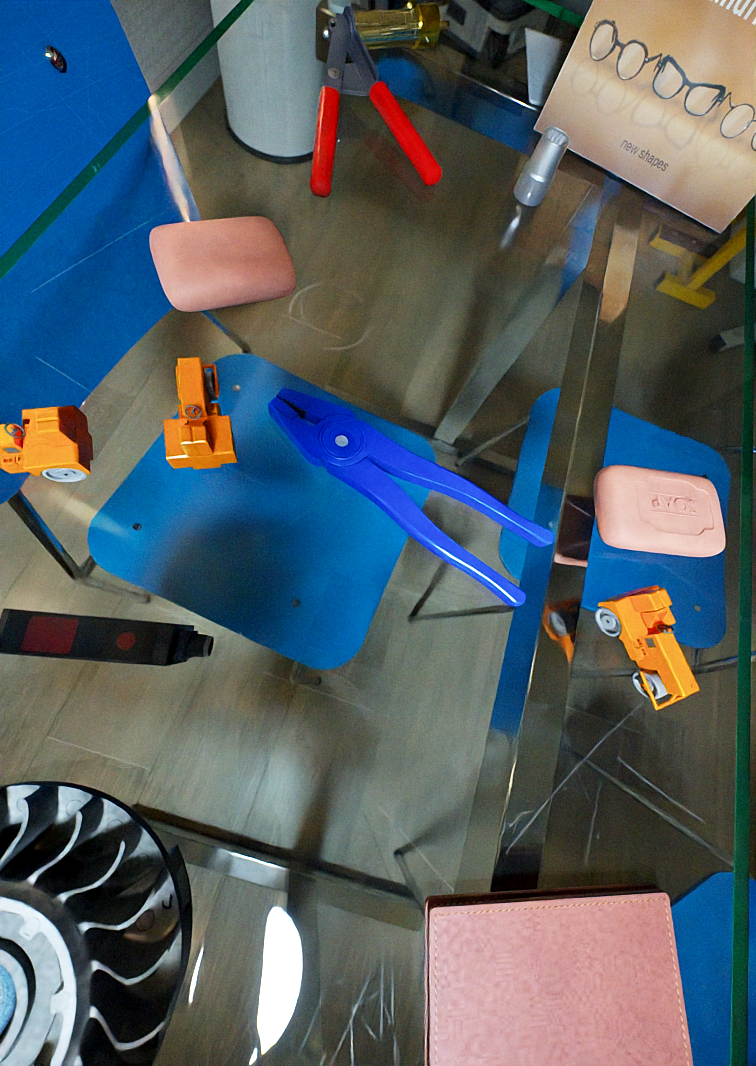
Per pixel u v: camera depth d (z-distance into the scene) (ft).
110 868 0.506
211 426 0.719
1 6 0.810
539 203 1.178
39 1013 0.474
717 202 1.249
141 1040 0.462
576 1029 0.599
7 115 0.883
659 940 0.653
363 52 1.106
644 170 1.255
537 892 0.661
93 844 0.559
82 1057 0.458
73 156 1.011
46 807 0.533
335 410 0.815
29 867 0.514
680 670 0.725
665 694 0.762
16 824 0.549
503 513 0.819
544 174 1.097
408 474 0.809
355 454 0.796
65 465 0.660
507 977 0.602
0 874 0.491
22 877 0.496
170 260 0.790
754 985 1.556
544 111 1.240
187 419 0.715
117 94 1.024
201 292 0.808
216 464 0.745
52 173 0.991
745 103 1.105
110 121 1.039
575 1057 0.589
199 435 0.661
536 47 1.426
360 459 0.794
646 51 1.101
